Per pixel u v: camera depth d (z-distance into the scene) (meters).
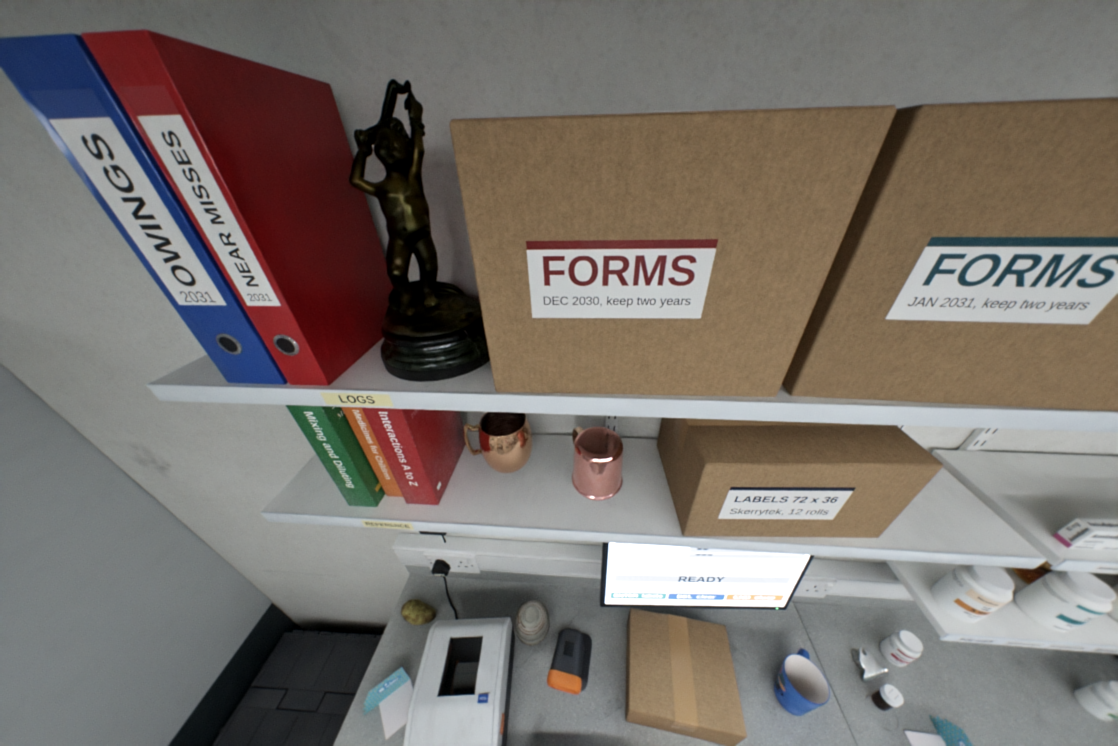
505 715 0.744
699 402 0.350
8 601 0.722
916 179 0.240
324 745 1.066
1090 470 0.579
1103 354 0.293
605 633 0.921
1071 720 0.763
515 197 0.260
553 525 0.512
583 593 1.007
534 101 0.395
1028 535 0.490
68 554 0.804
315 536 1.015
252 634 1.256
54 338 0.655
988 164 0.231
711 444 0.432
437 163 0.439
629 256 0.279
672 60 0.367
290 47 0.385
